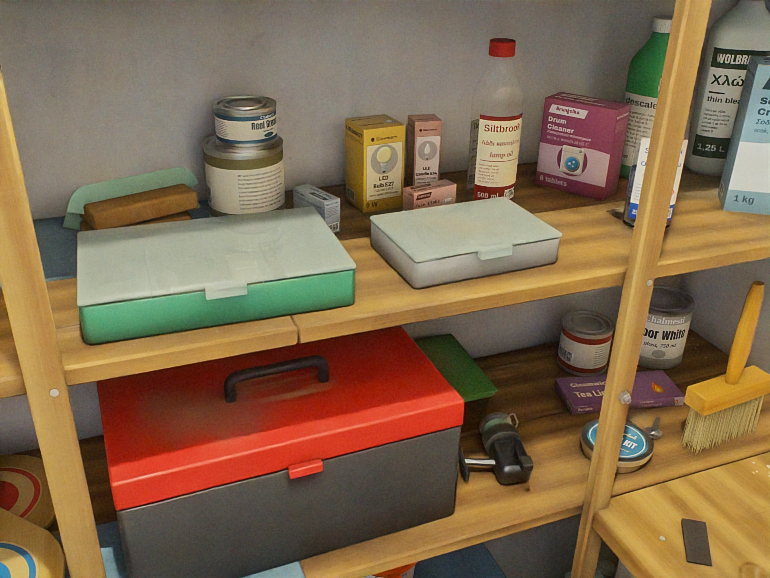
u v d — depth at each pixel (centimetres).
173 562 88.5
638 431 116.6
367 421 90.9
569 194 111.7
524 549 169.5
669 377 134.3
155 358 72.5
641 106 111.9
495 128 97.3
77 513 74.5
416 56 109.9
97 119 97.9
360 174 102.2
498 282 86.2
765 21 109.5
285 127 107.4
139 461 84.0
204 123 103.0
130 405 92.9
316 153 110.8
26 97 93.8
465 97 115.6
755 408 118.4
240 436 88.1
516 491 108.2
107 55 95.1
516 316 138.6
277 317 78.4
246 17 99.1
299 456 88.8
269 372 94.0
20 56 91.7
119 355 71.6
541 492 108.1
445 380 98.8
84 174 100.3
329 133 110.2
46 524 99.4
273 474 88.5
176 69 98.7
